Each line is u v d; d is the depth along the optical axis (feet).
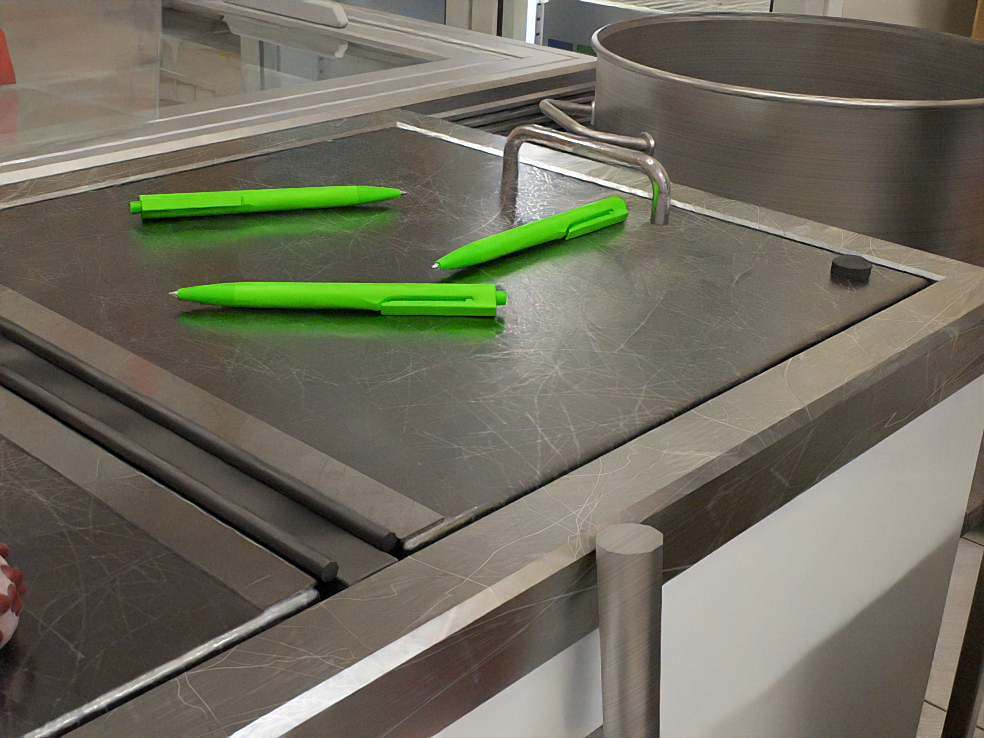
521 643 1.227
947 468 1.996
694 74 3.461
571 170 2.427
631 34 3.274
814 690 1.871
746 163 2.653
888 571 1.945
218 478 1.345
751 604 1.617
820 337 1.769
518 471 1.386
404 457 1.403
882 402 1.692
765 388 1.594
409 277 1.895
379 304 1.757
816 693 1.881
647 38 3.329
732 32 3.448
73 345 1.618
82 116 4.178
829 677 1.900
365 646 1.095
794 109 2.577
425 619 1.133
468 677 1.179
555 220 2.054
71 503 1.288
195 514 1.272
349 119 2.700
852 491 1.745
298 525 1.269
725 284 1.925
